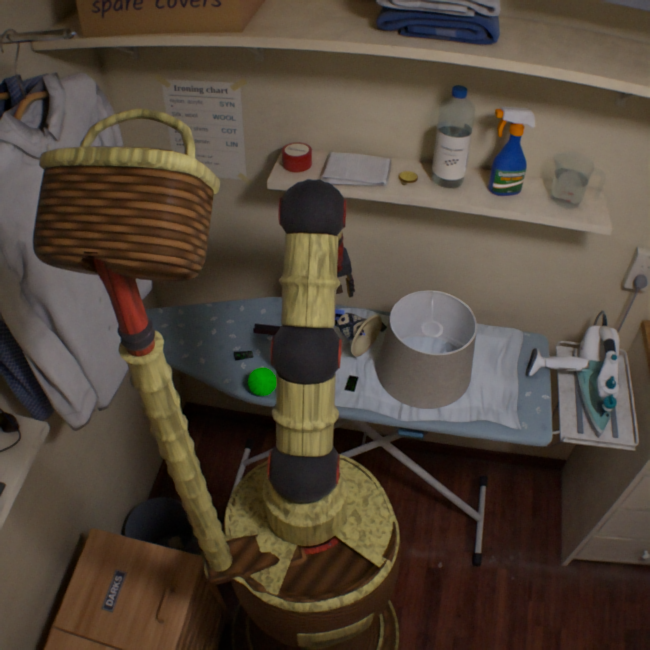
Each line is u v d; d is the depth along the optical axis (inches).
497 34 40.98
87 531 70.62
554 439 88.88
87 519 70.39
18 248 39.64
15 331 41.49
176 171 21.02
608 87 39.22
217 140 62.68
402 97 54.96
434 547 86.16
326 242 38.11
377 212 65.60
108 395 55.84
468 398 61.99
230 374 64.78
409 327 66.27
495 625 77.55
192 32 43.88
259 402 62.79
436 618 78.84
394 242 68.15
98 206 20.83
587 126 52.41
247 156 63.59
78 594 58.30
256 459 92.90
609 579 80.62
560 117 52.51
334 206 37.71
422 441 95.59
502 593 80.70
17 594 55.39
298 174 58.06
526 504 90.07
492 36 41.03
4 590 53.01
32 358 43.70
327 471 41.03
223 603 73.52
